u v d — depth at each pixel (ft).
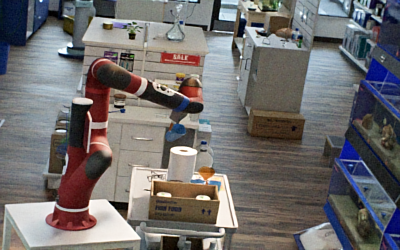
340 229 16.658
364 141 16.282
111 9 43.844
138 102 19.001
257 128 25.811
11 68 31.253
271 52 26.107
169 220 12.396
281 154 24.345
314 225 19.259
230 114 28.139
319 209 20.301
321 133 27.034
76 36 34.286
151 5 33.745
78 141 11.219
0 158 21.423
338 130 27.619
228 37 43.145
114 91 18.892
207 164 19.760
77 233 11.386
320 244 17.241
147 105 19.043
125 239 11.363
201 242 13.445
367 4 38.689
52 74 31.018
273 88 26.524
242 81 29.244
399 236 13.864
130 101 18.991
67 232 11.383
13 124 24.404
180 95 11.676
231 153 23.925
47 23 41.463
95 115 11.753
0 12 34.907
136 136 18.128
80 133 11.182
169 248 13.568
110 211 12.268
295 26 28.980
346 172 16.774
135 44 18.604
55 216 11.550
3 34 35.238
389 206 15.181
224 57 37.782
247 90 27.978
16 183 19.833
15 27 35.156
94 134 11.837
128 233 11.568
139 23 21.458
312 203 20.654
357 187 15.948
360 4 39.660
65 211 11.485
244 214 19.460
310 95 32.188
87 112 11.144
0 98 27.012
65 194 11.413
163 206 12.311
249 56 28.148
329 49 42.868
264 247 17.747
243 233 18.361
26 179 20.161
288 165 23.406
